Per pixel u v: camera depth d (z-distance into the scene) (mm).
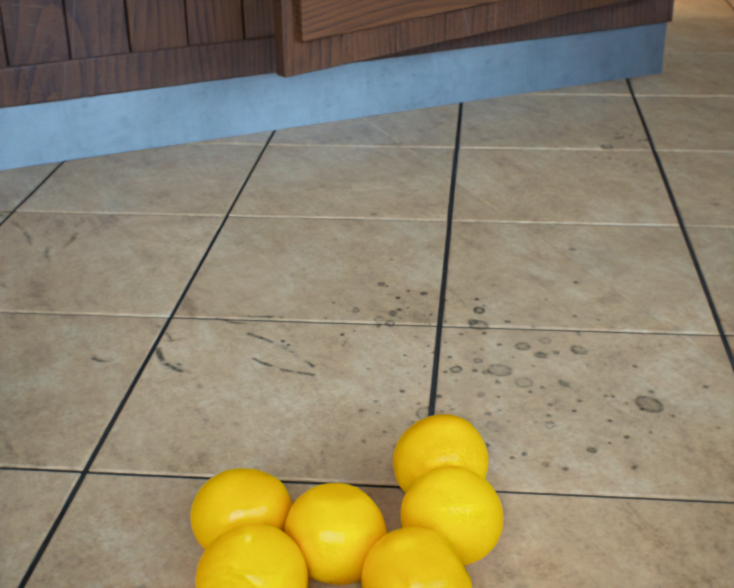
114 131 1798
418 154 1779
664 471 1007
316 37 1545
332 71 1902
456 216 1548
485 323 1265
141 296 1346
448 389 1141
